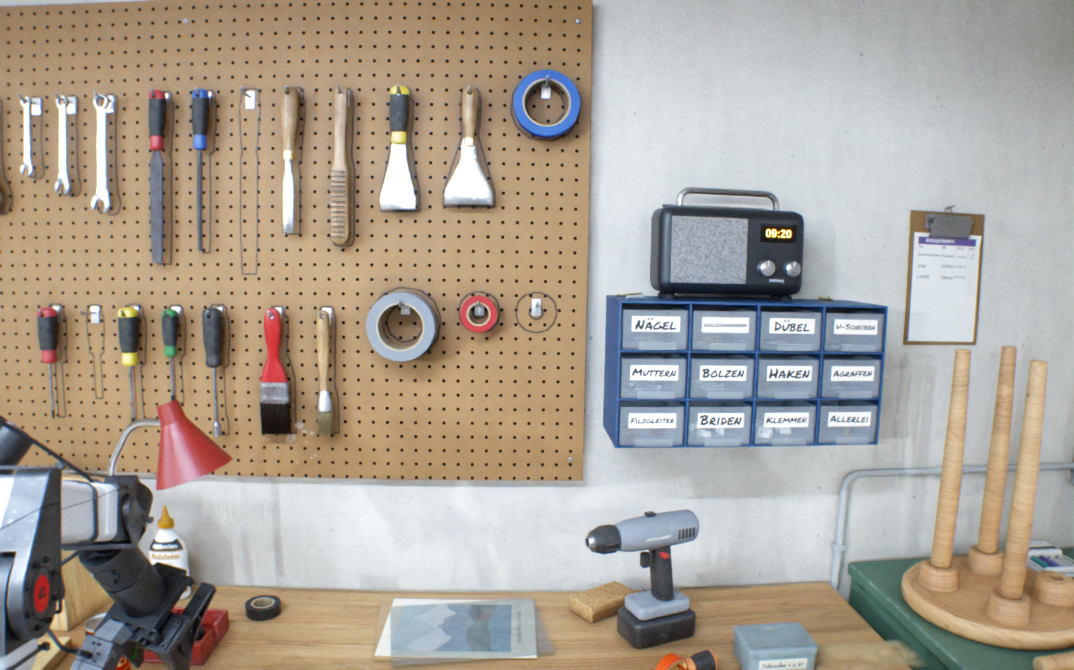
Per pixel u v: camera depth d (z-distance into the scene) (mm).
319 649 1097
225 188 1212
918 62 1285
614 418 1173
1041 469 1378
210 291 1231
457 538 1334
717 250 1177
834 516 1377
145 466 1258
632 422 1155
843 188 1304
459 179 1209
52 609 480
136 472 1258
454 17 1204
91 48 1167
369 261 1243
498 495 1329
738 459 1350
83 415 1240
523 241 1255
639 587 1368
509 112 1229
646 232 1291
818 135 1290
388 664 1066
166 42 1175
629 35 1249
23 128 1174
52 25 1157
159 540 1208
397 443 1282
